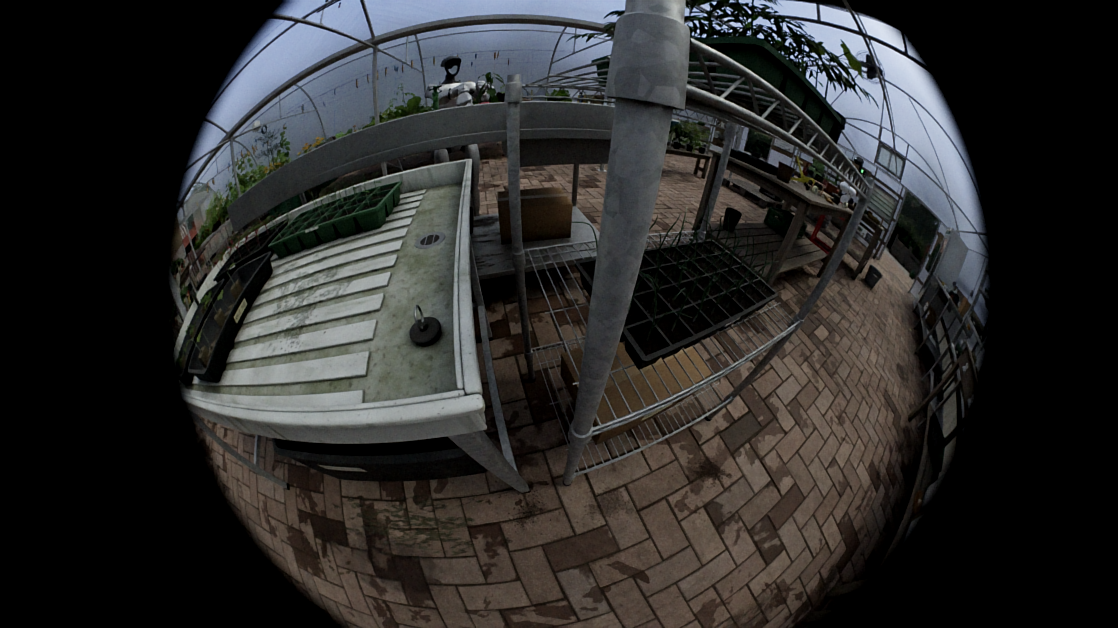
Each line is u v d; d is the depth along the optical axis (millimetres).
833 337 1247
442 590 306
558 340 1168
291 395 152
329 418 111
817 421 798
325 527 284
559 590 391
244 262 265
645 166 96
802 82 119
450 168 656
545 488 677
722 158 631
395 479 553
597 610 328
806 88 124
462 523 531
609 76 79
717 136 6965
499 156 4063
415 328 260
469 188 457
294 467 395
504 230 1261
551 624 273
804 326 1327
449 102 1143
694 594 336
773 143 5170
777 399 932
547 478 705
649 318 405
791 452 712
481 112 668
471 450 260
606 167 3710
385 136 576
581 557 493
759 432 818
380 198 457
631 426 658
